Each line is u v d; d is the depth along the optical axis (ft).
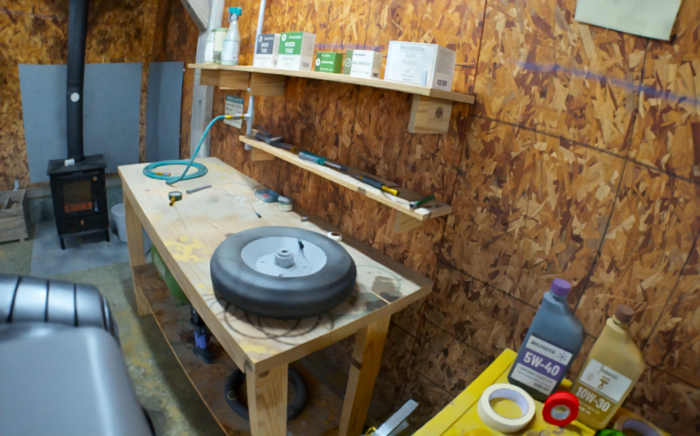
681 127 1.712
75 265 7.059
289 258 2.883
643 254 2.002
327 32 3.997
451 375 3.361
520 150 2.636
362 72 3.172
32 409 0.273
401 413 2.107
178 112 7.827
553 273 2.545
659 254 1.910
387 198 3.102
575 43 2.157
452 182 3.127
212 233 3.667
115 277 7.118
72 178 7.171
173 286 4.787
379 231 3.833
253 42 5.207
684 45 1.616
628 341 1.536
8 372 0.303
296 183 4.796
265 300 2.393
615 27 1.898
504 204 2.796
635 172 2.000
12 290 0.532
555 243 2.515
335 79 3.048
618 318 1.570
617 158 2.088
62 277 6.492
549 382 1.821
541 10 2.284
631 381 1.441
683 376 1.792
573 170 2.349
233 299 2.463
